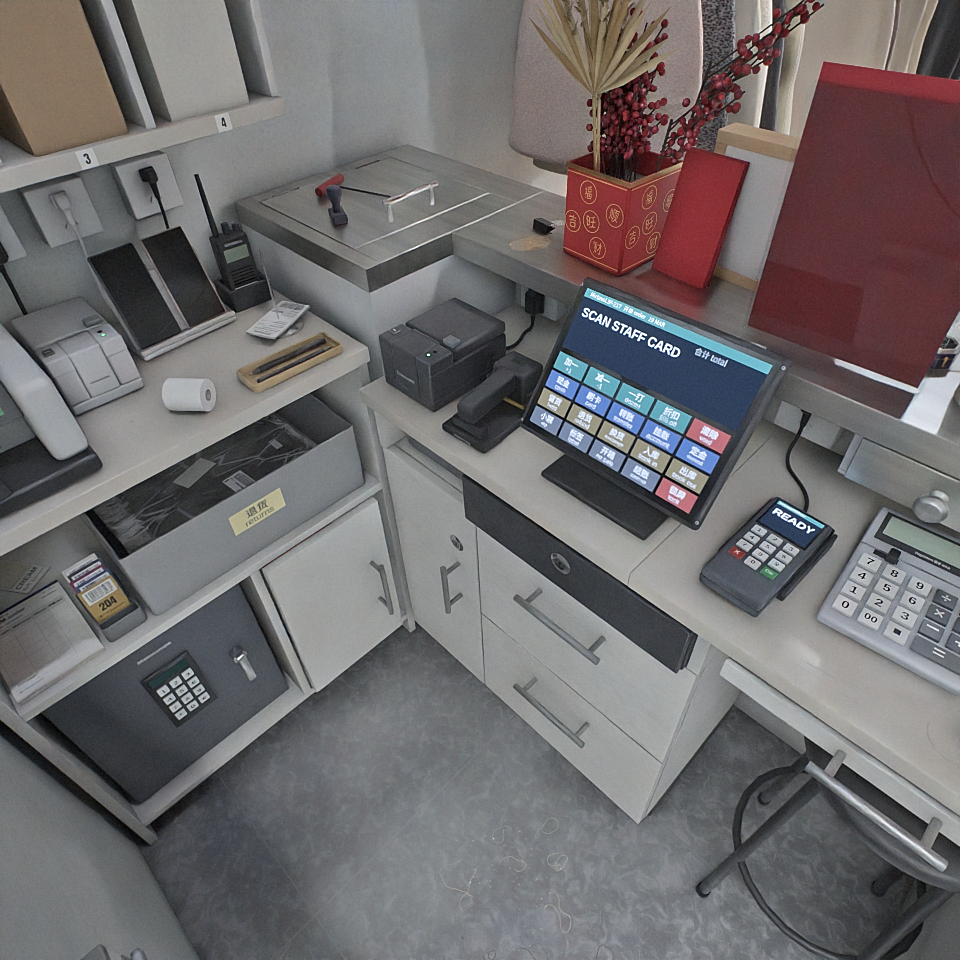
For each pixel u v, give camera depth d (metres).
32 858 0.784
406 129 1.426
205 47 0.810
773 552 0.780
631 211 0.904
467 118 1.528
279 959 1.202
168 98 0.809
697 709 1.035
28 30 0.687
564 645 1.102
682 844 1.319
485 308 1.256
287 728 1.516
